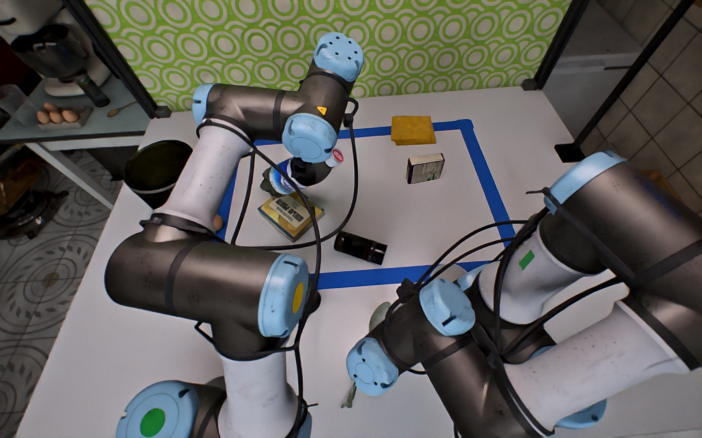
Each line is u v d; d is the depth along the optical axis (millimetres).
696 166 1051
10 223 1738
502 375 288
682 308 227
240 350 275
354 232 727
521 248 369
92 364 588
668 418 517
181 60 849
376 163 842
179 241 289
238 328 265
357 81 945
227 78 904
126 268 269
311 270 679
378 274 669
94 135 1155
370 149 871
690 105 1059
